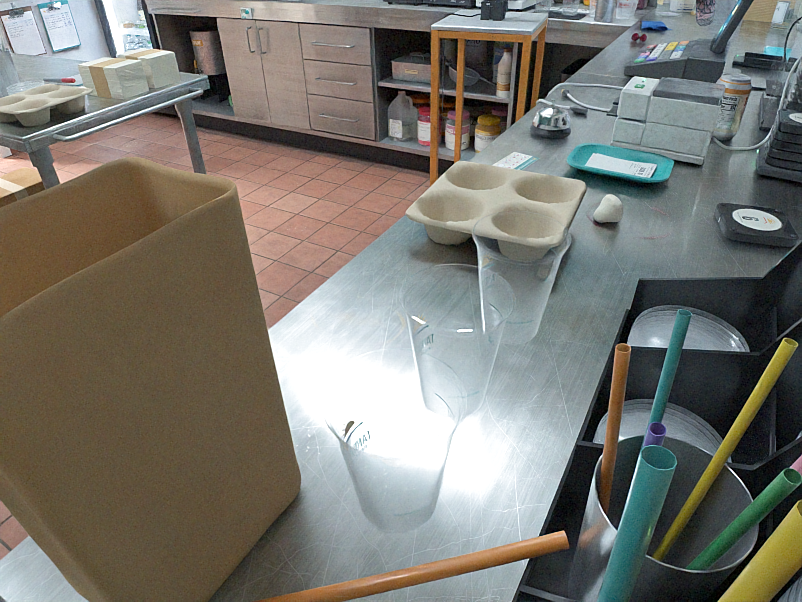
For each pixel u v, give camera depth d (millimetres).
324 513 423
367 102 3113
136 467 273
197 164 1804
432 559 391
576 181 803
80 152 3683
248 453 358
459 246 749
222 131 3929
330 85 3172
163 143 3768
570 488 409
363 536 407
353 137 3321
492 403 514
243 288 304
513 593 370
